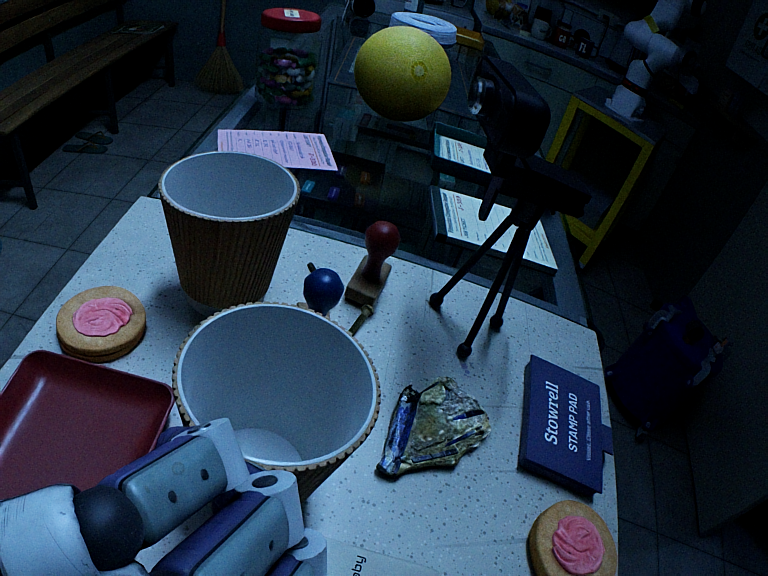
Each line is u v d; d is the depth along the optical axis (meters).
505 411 0.334
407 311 0.396
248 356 0.284
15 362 0.390
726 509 0.921
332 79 0.706
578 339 0.370
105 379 0.357
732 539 0.991
